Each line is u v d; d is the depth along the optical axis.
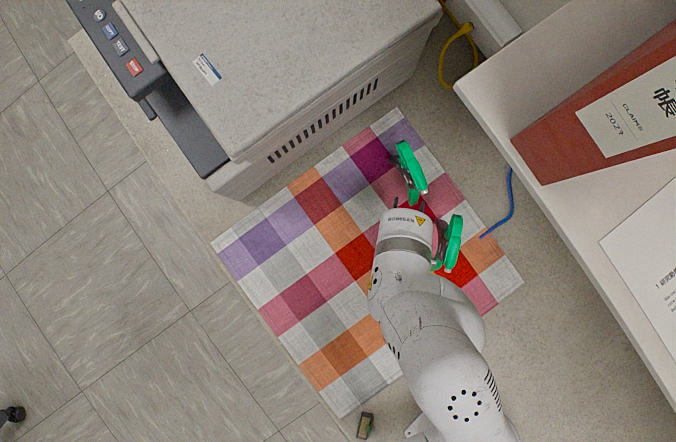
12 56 1.746
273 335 0.979
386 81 0.876
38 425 1.704
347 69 0.668
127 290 1.719
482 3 0.837
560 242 0.984
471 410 0.515
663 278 0.473
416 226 0.788
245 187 0.901
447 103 0.993
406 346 0.587
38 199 1.729
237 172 0.784
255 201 0.987
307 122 0.779
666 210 0.475
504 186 0.988
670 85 0.241
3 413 1.611
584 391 0.975
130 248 1.724
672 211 0.475
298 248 0.983
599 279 0.474
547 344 0.978
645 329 0.472
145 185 1.730
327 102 0.750
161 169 0.989
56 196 1.729
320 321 0.979
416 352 0.562
